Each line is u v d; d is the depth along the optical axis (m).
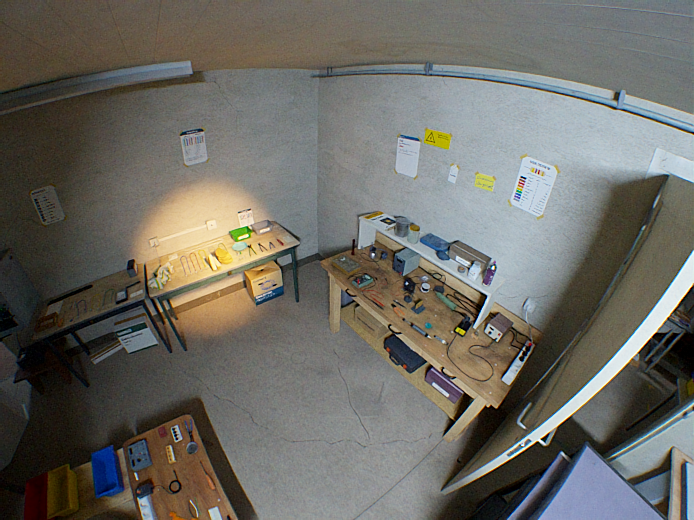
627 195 0.869
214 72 1.743
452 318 1.668
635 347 0.419
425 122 1.669
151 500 0.841
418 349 1.612
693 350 2.017
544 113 1.064
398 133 1.884
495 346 1.465
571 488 0.573
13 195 1.085
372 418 1.830
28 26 0.260
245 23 0.678
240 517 1.140
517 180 1.323
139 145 1.645
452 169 1.644
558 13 0.353
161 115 1.652
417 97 1.634
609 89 0.759
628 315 0.560
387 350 2.116
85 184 1.468
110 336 2.076
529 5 0.365
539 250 1.343
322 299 2.938
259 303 2.790
